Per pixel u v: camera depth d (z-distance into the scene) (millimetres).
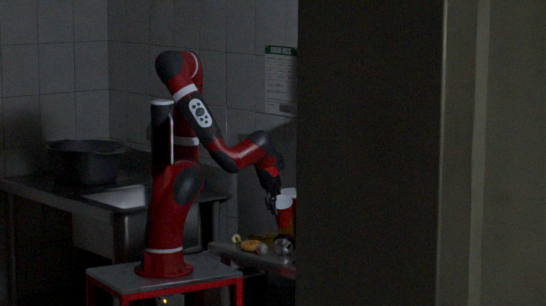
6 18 5655
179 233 4102
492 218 954
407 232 945
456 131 918
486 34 936
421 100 919
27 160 5825
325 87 1002
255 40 5142
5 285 5832
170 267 4098
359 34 964
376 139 961
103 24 6014
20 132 5780
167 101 4044
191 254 4399
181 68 4067
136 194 5592
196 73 4208
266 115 5136
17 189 5550
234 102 5298
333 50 989
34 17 5752
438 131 909
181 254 4134
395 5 930
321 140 1012
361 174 979
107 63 6059
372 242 977
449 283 935
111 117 6091
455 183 925
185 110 4046
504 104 933
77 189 5463
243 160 4031
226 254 4356
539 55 903
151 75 5776
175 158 4242
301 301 1054
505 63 928
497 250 953
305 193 1035
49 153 5578
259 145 4044
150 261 4101
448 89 905
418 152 927
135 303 5831
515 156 930
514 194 934
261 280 4841
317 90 1010
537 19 901
